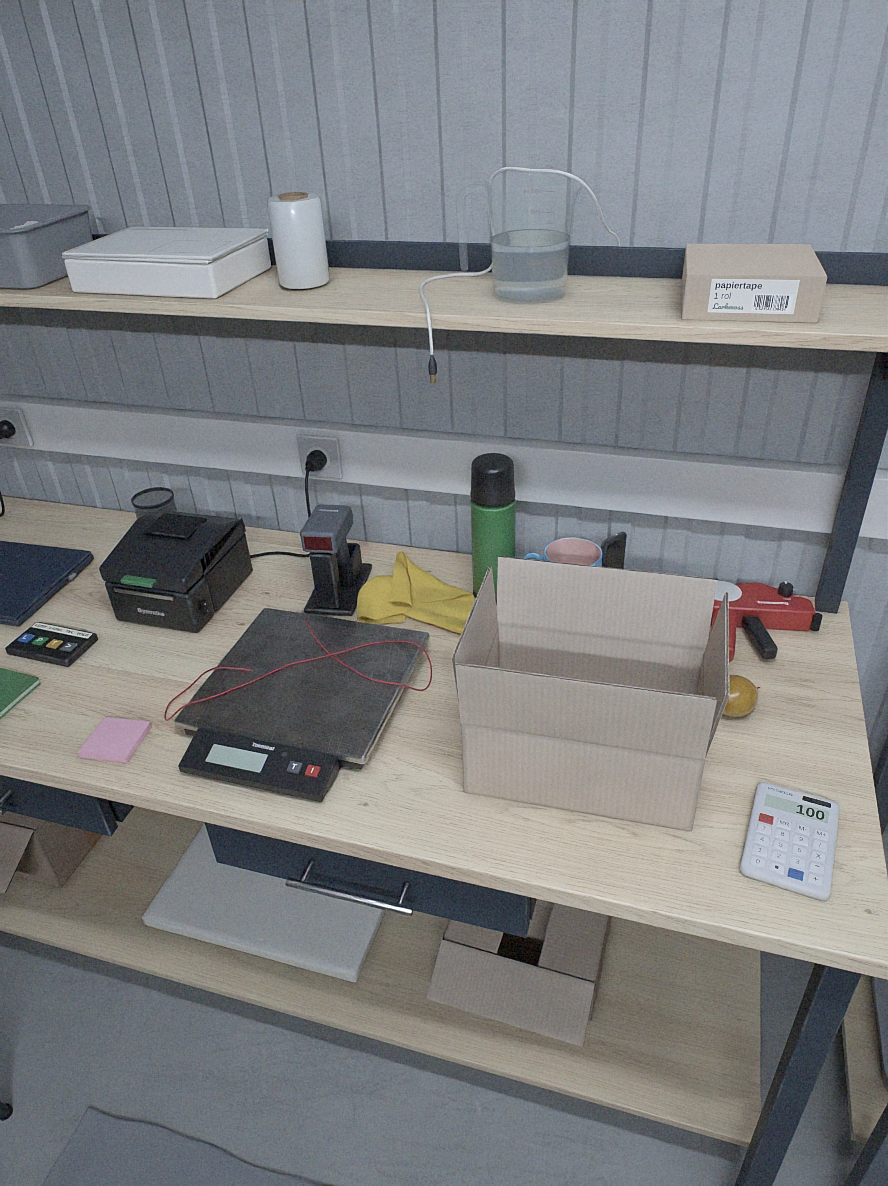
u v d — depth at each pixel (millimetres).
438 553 1636
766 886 995
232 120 1360
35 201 1538
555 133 1235
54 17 1351
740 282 1007
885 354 1176
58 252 1332
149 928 1820
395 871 1120
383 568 1600
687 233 1258
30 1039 1793
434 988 1584
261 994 1686
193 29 1295
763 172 1187
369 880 1149
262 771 1148
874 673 1578
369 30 1230
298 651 1334
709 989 1655
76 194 1507
